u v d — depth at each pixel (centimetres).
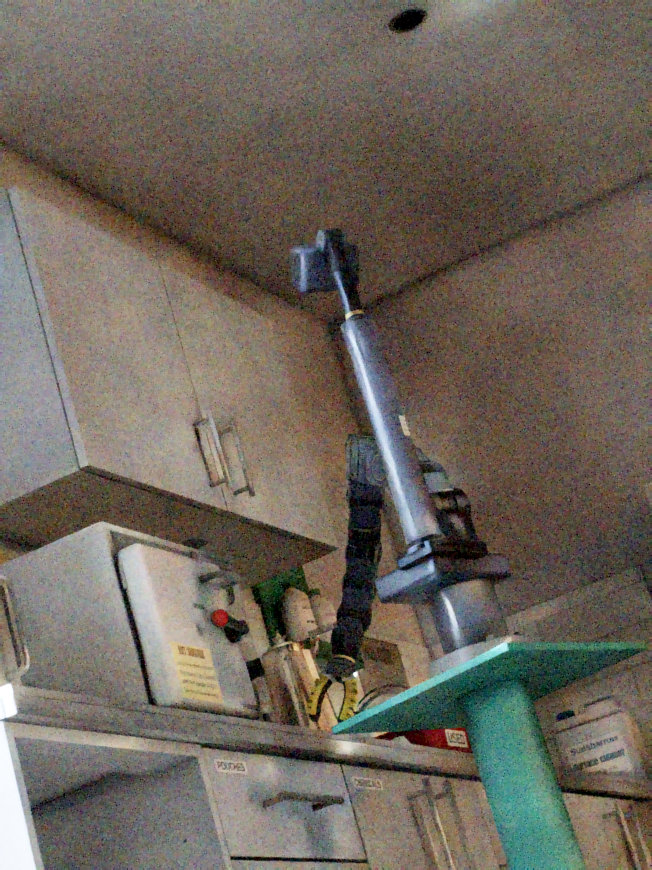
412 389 580.0
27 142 454.8
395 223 545.4
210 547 426.7
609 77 502.9
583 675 314.2
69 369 371.6
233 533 422.3
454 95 489.1
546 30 472.9
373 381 309.1
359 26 448.2
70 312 381.1
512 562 558.0
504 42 472.5
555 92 502.1
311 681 366.6
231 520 414.2
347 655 353.2
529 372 566.1
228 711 310.7
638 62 500.0
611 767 507.7
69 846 294.7
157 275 423.4
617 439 552.0
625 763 506.7
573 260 566.8
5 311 377.0
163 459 391.7
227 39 438.2
